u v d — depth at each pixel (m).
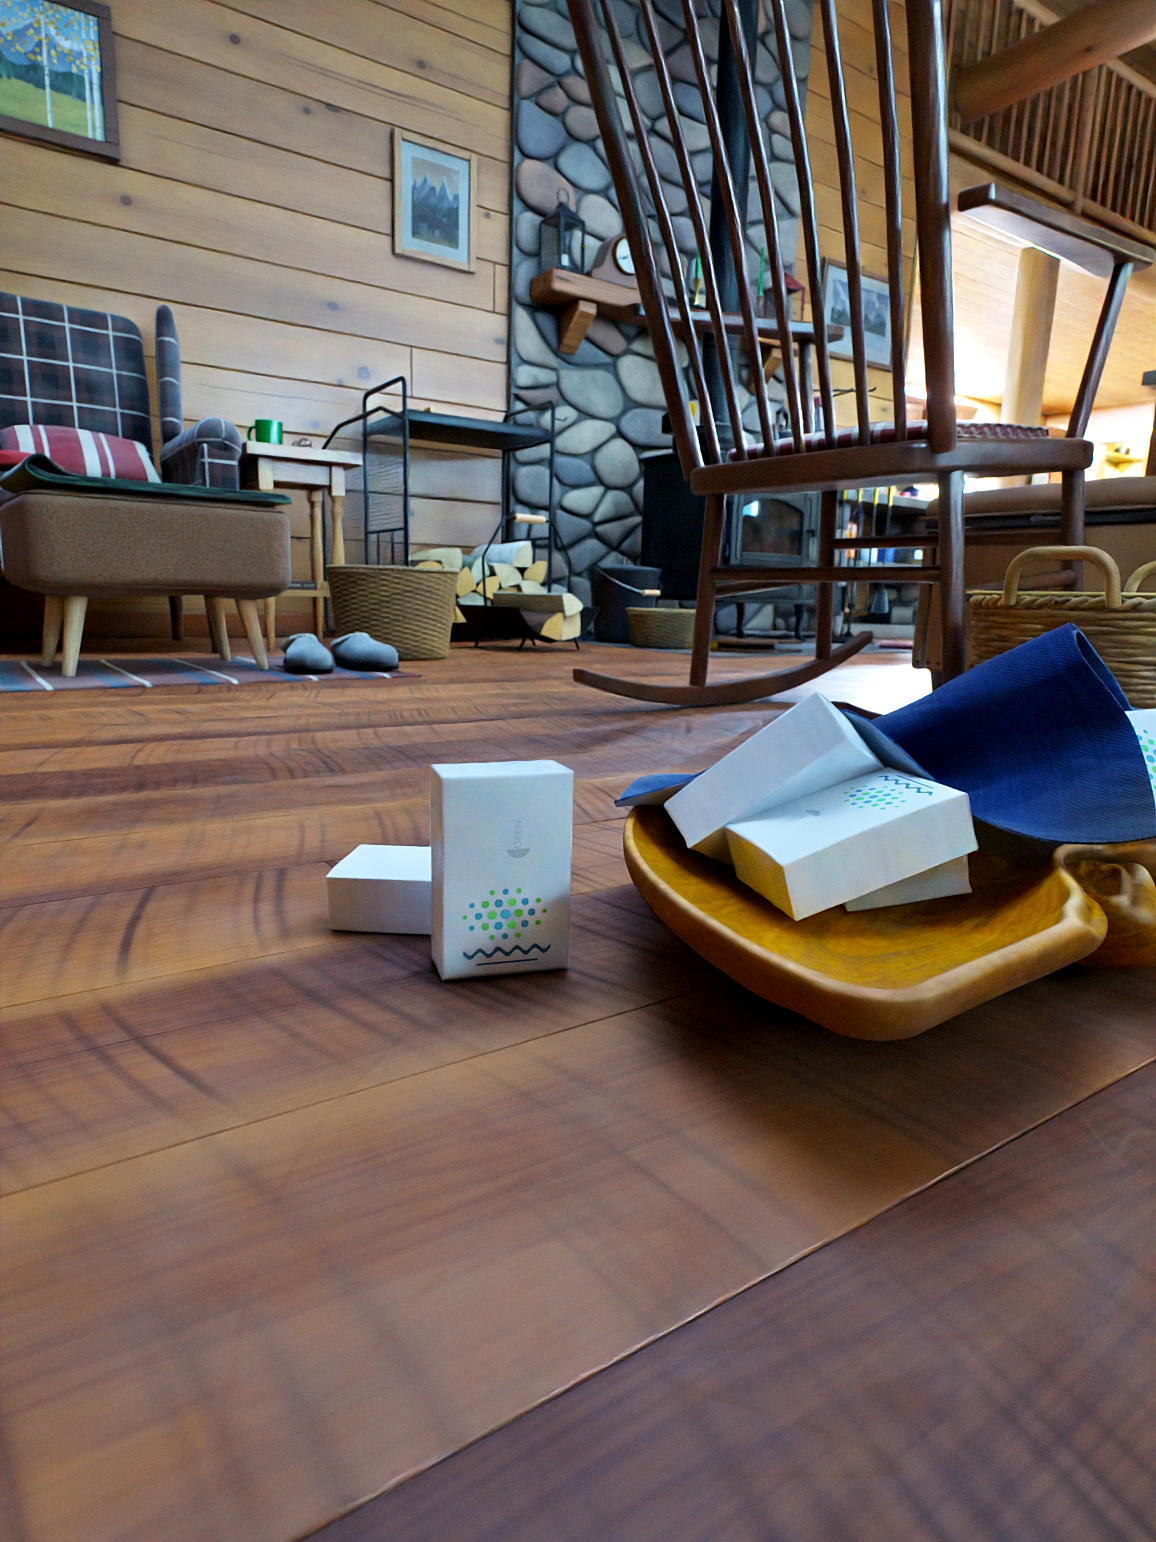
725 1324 0.232
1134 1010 0.420
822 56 4.250
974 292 6.452
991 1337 0.230
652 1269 0.250
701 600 1.486
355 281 3.253
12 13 2.572
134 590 1.717
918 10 0.896
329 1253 0.253
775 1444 0.200
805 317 4.485
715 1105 0.332
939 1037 0.389
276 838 0.670
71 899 0.530
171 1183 0.281
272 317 3.118
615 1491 0.188
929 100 0.928
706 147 3.919
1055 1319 0.237
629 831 0.464
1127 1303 0.243
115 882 0.562
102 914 0.508
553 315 3.680
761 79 4.015
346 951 0.464
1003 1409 0.210
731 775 0.472
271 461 2.500
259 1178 0.284
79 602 1.698
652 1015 0.402
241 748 1.036
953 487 1.131
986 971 0.300
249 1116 0.318
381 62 3.167
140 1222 0.264
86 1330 0.225
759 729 1.294
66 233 2.751
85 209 2.767
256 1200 0.274
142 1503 0.183
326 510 3.340
